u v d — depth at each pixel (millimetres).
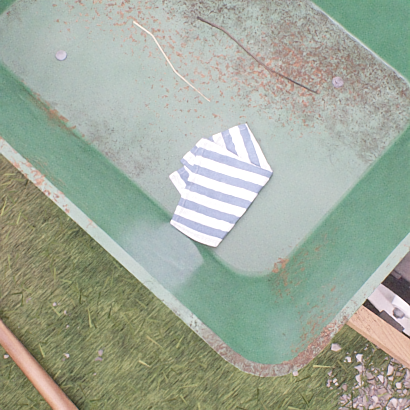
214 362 1861
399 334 1660
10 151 1275
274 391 1846
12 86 1517
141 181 1518
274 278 1462
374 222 1353
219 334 1220
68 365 1860
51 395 1811
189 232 1487
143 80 1561
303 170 1521
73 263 1911
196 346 1869
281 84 1558
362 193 1473
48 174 1285
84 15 1591
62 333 1876
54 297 1894
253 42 1577
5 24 1588
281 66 1566
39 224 1932
